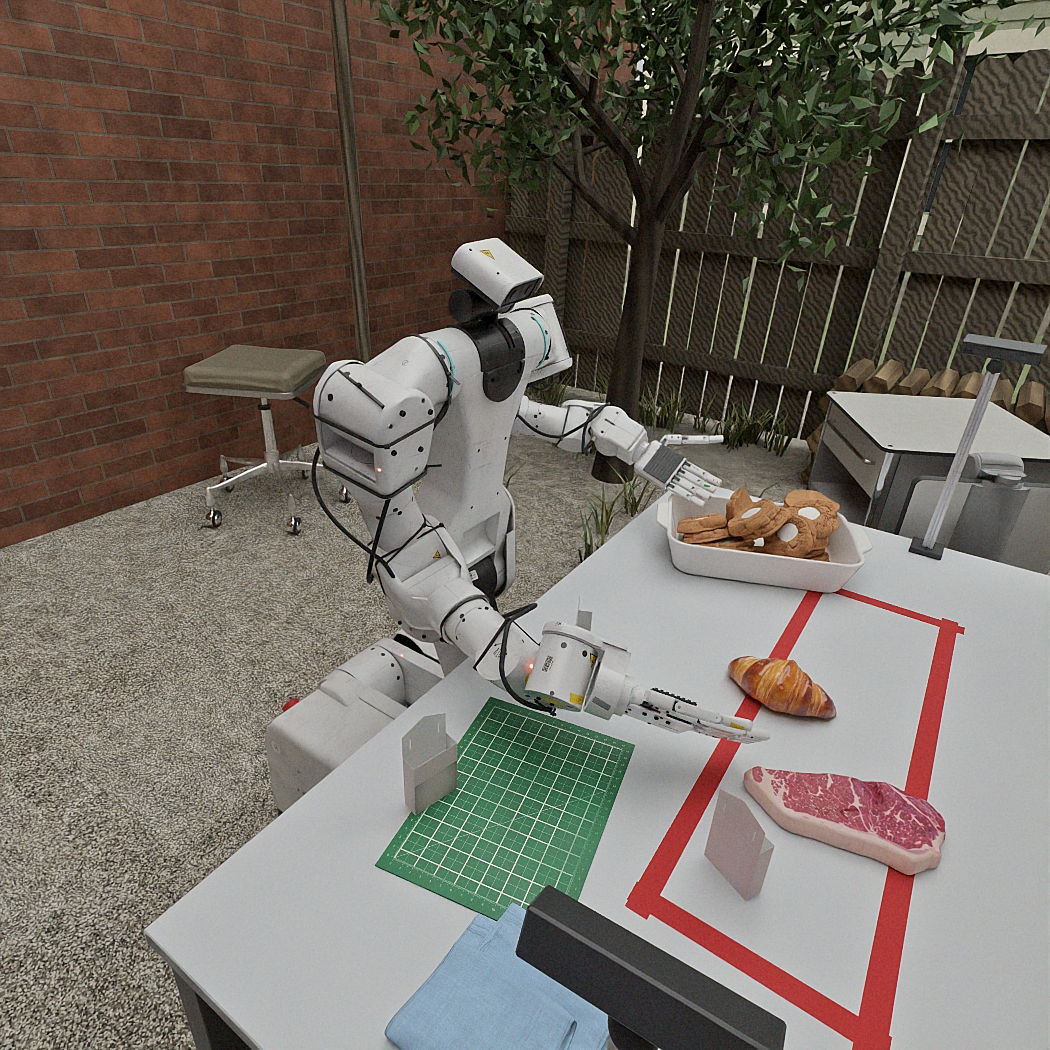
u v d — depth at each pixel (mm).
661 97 3439
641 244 3006
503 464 1198
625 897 752
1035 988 693
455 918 724
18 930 1421
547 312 1231
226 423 3326
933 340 3463
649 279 3052
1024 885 789
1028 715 1035
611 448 1516
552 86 2655
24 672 2092
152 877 1528
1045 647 1186
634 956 333
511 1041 613
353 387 909
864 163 3365
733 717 763
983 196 3160
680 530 1400
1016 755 963
